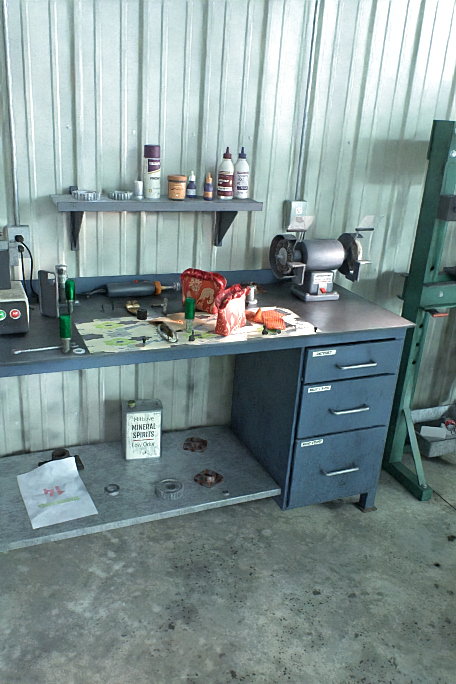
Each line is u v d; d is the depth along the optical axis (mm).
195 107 2454
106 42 2241
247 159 2621
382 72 2717
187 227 2626
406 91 2803
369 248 3044
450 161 2487
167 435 2858
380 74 2717
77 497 2371
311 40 2510
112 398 2784
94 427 2802
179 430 2993
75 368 1946
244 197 2540
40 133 2265
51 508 2297
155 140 2439
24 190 2315
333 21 2548
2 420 2615
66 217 2412
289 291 2709
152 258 2615
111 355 1945
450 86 2887
